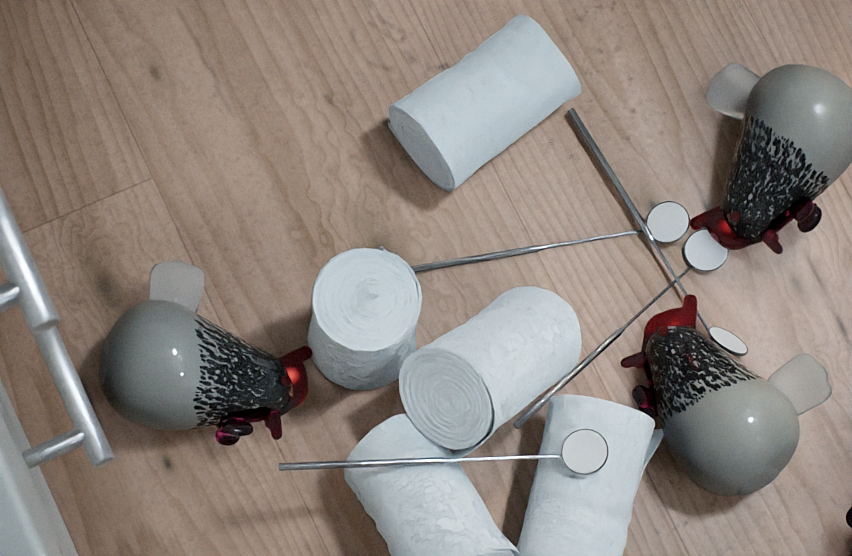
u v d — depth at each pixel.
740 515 1.386
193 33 1.448
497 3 1.465
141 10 1.451
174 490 1.372
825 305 1.424
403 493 1.309
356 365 1.337
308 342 1.395
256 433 1.384
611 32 1.464
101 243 1.410
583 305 1.416
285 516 1.372
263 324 1.402
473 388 1.297
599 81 1.455
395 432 1.328
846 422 1.405
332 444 1.385
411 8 1.461
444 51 1.454
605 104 1.451
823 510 1.390
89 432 1.072
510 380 1.311
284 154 1.431
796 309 1.422
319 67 1.447
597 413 1.333
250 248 1.414
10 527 0.463
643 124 1.449
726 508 1.387
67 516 1.365
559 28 1.462
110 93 1.435
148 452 1.377
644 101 1.453
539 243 1.424
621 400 1.401
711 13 1.471
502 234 1.425
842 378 1.412
